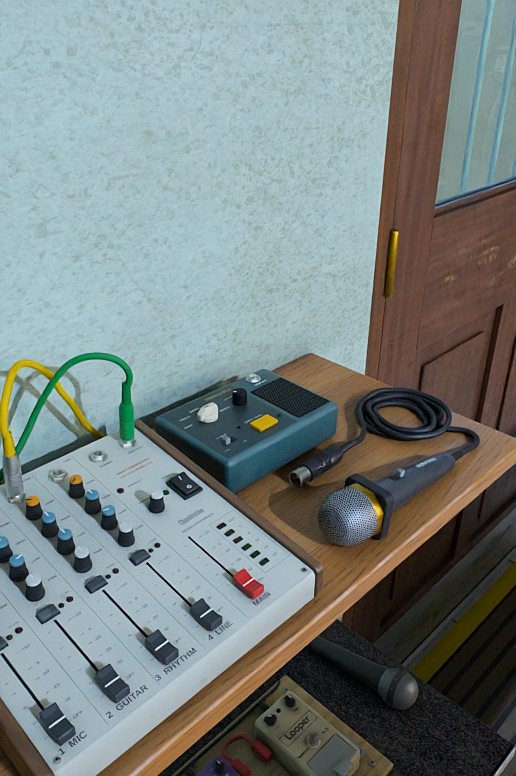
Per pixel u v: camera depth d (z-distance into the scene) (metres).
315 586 0.516
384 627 1.461
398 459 0.689
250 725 0.923
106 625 0.457
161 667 0.435
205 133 0.654
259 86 0.680
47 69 0.525
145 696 0.418
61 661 0.432
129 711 0.410
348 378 0.836
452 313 1.163
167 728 0.435
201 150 0.657
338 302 0.909
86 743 0.392
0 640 0.437
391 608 1.485
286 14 0.672
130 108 0.587
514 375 1.494
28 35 0.506
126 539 0.509
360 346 0.987
